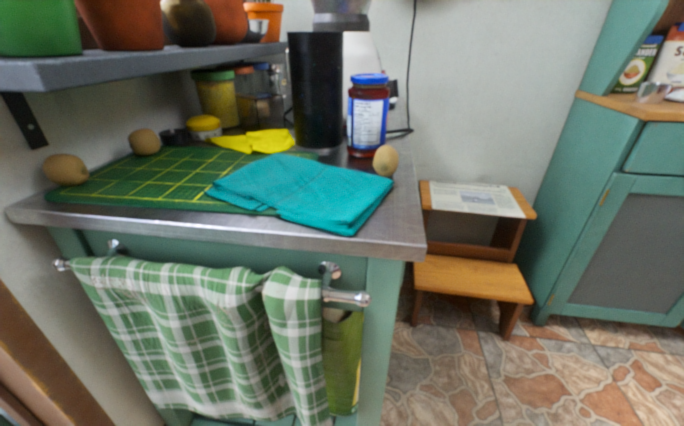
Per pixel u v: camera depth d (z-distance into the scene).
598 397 0.932
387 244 0.334
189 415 0.758
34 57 0.324
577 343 1.094
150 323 0.449
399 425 0.864
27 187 0.433
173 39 0.554
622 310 1.041
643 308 1.030
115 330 0.447
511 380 0.977
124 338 0.457
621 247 0.927
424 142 1.185
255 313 0.391
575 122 1.004
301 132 0.577
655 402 0.919
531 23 0.944
